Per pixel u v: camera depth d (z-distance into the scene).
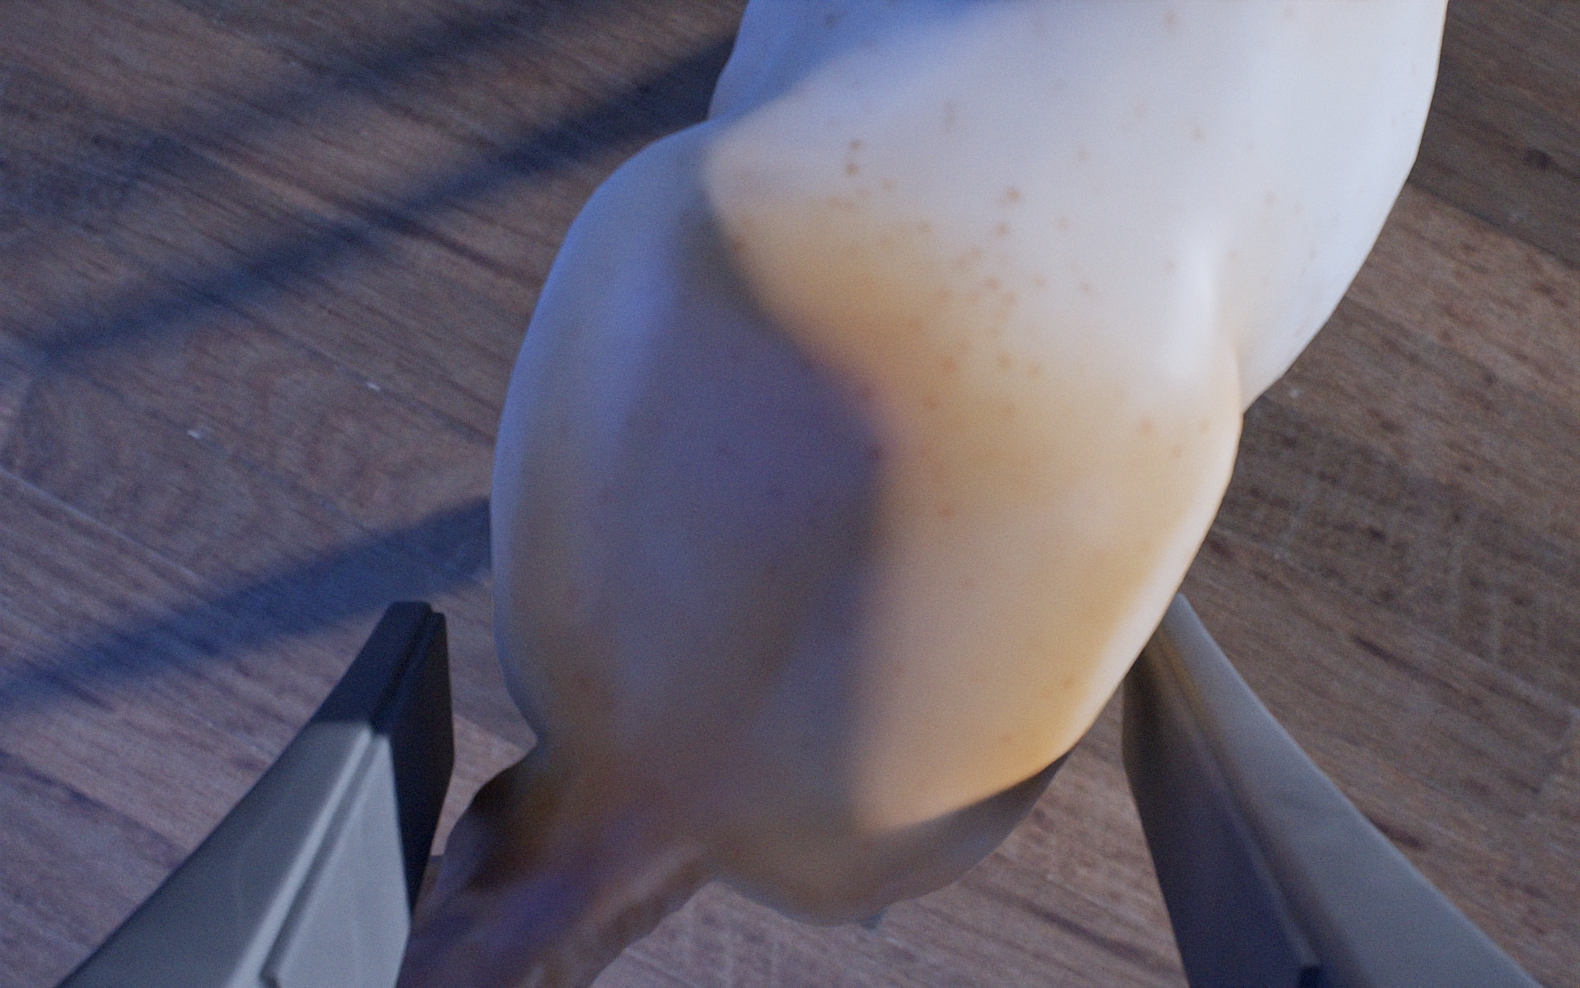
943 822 0.156
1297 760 0.145
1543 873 0.263
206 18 0.279
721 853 0.158
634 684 0.154
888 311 0.143
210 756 0.278
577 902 0.160
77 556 0.280
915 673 0.148
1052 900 0.268
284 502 0.277
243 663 0.277
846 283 0.144
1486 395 0.264
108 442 0.279
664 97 0.274
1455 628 0.264
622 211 0.150
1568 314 0.264
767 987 0.271
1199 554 0.267
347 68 0.277
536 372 0.156
